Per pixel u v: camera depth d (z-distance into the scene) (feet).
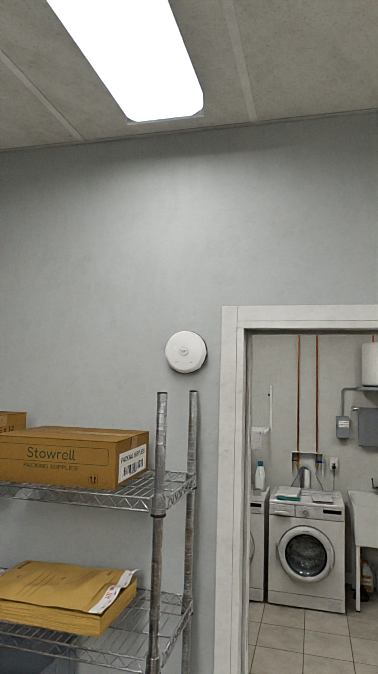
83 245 5.387
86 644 4.907
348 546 14.606
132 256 5.221
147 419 4.988
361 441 14.526
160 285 5.104
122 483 4.046
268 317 4.739
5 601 4.033
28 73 4.275
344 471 14.853
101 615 3.822
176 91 4.123
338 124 4.799
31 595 4.083
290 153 4.893
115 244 5.288
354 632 11.616
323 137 4.824
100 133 5.286
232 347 4.799
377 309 4.488
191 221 5.090
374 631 11.690
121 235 5.281
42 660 4.889
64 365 5.294
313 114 4.795
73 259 5.401
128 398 5.065
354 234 4.650
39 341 5.404
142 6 3.198
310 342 15.511
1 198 5.732
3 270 5.621
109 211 5.348
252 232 4.909
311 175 4.815
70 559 5.045
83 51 3.721
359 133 4.737
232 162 5.041
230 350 4.801
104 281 5.276
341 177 4.737
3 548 5.254
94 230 5.372
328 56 3.943
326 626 11.866
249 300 4.844
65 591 4.128
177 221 5.130
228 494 4.661
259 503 13.262
